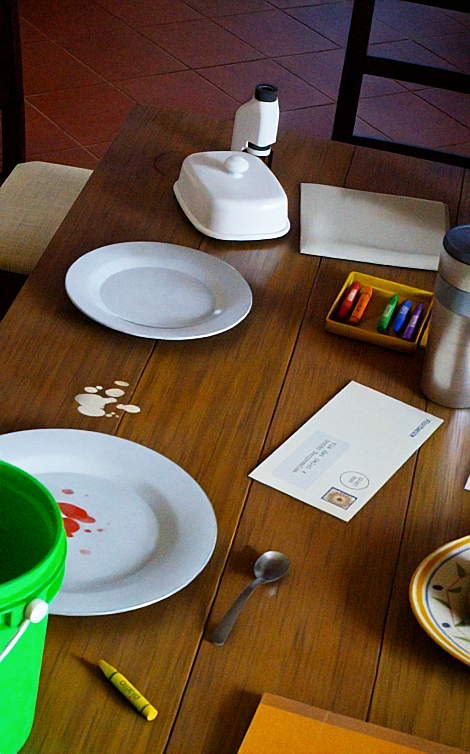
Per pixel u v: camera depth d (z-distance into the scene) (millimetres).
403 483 1666
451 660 1459
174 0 4794
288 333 1876
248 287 1910
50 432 1648
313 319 1906
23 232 2605
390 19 4843
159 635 1457
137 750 1343
